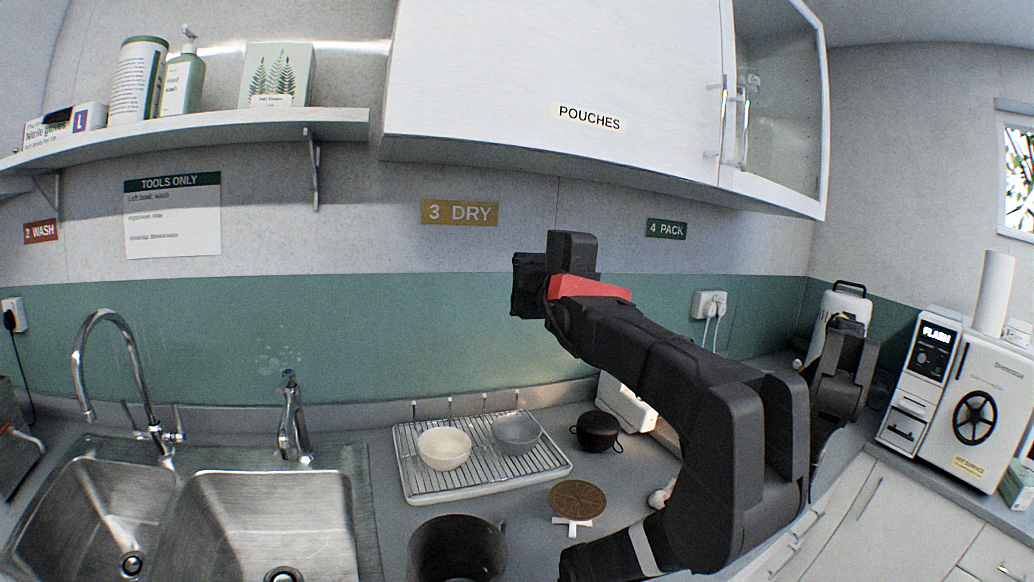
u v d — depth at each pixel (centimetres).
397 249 73.3
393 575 42.3
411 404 81.1
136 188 46.4
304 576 50.1
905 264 96.1
